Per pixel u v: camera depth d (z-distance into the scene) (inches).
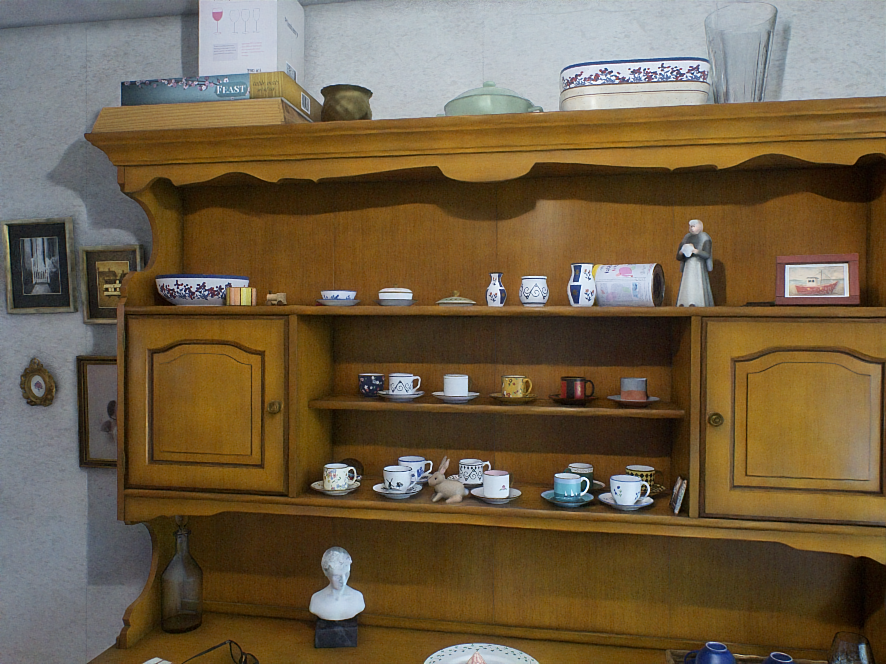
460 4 70.35
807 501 54.79
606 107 56.11
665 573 66.74
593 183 67.46
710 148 55.79
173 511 64.41
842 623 64.08
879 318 53.98
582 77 56.46
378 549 71.65
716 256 65.59
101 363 76.66
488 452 69.55
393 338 71.10
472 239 69.57
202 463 64.04
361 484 67.60
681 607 66.53
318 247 72.36
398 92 71.57
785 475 55.09
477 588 69.91
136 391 64.73
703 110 53.98
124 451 65.13
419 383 66.05
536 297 59.56
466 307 59.36
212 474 63.52
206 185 73.37
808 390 54.72
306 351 64.44
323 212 72.22
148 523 69.04
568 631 67.96
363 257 71.54
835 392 54.39
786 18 65.07
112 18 76.59
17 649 80.14
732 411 55.89
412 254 70.64
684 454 58.78
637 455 67.06
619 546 67.46
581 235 67.72
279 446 62.36
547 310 58.11
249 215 73.64
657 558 66.86
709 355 55.93
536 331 68.58
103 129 63.18
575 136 56.93
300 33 70.42
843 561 64.00
